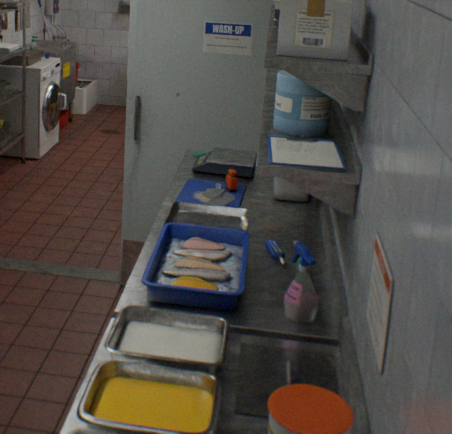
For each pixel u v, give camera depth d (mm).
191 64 4051
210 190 3372
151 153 4194
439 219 1169
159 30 4042
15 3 6143
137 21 4052
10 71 6591
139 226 4298
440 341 1103
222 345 2016
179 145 4157
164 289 2338
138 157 4212
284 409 1578
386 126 1754
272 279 2566
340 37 2103
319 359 2078
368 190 1964
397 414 1369
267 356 2082
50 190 5962
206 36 4005
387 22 1866
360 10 2477
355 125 2361
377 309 1636
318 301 2424
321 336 2211
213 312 2323
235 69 4017
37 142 6689
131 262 4352
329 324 2281
